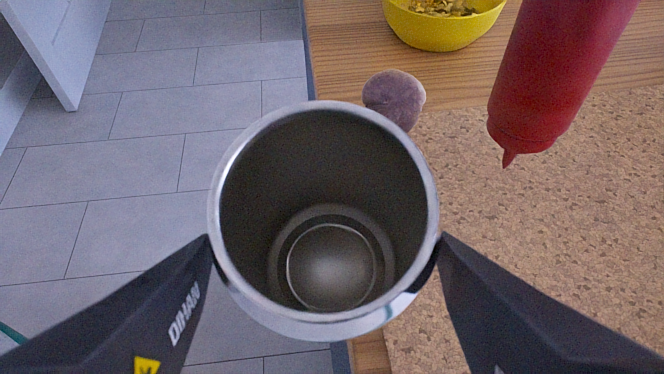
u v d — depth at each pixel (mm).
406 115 349
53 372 64
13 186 1550
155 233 1408
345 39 472
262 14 2258
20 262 1353
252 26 2187
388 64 441
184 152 1637
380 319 108
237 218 153
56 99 1853
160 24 2217
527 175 339
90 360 72
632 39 457
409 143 110
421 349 256
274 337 1183
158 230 1415
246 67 1969
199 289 114
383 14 502
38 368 67
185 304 106
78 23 1923
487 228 309
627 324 263
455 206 322
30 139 1701
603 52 234
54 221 1448
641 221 310
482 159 351
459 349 256
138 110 1797
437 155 355
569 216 314
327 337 108
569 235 304
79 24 1932
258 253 197
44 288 1294
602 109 385
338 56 452
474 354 103
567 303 272
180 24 2213
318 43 468
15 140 1699
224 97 1838
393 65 440
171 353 100
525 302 87
